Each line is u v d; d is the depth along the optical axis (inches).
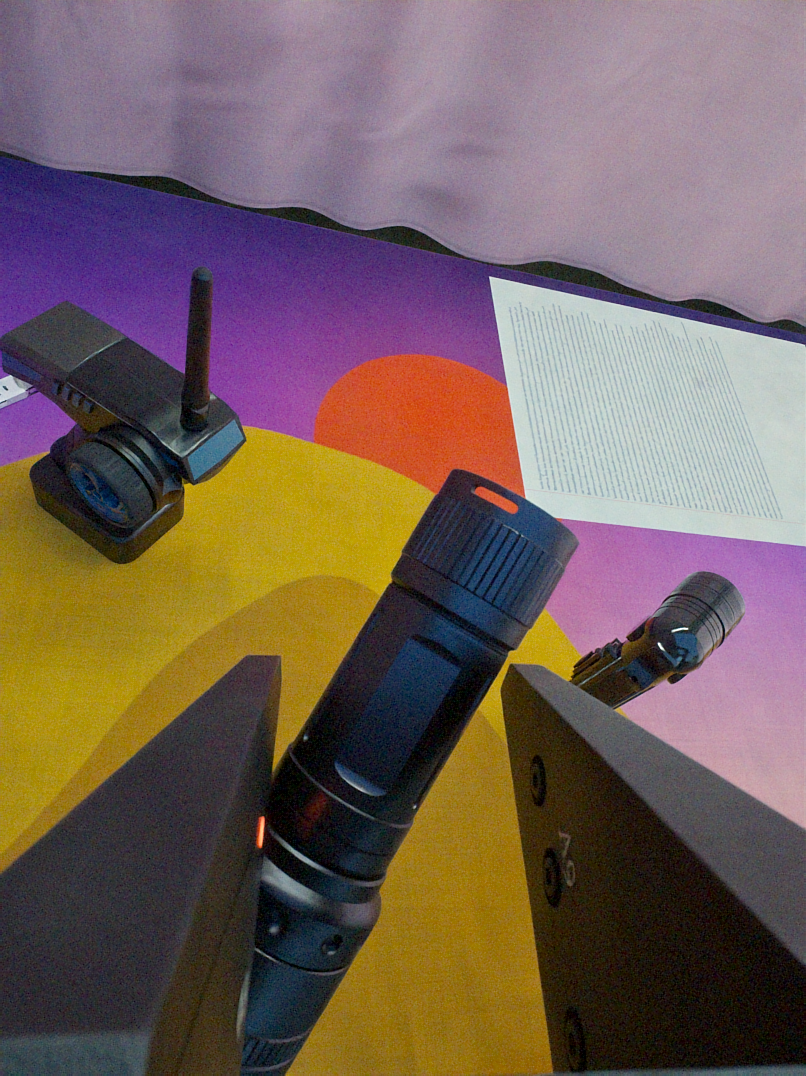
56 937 1.97
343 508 21.51
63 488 17.84
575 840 3.92
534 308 29.23
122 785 2.96
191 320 11.73
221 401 14.62
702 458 27.65
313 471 21.87
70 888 2.21
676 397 29.08
